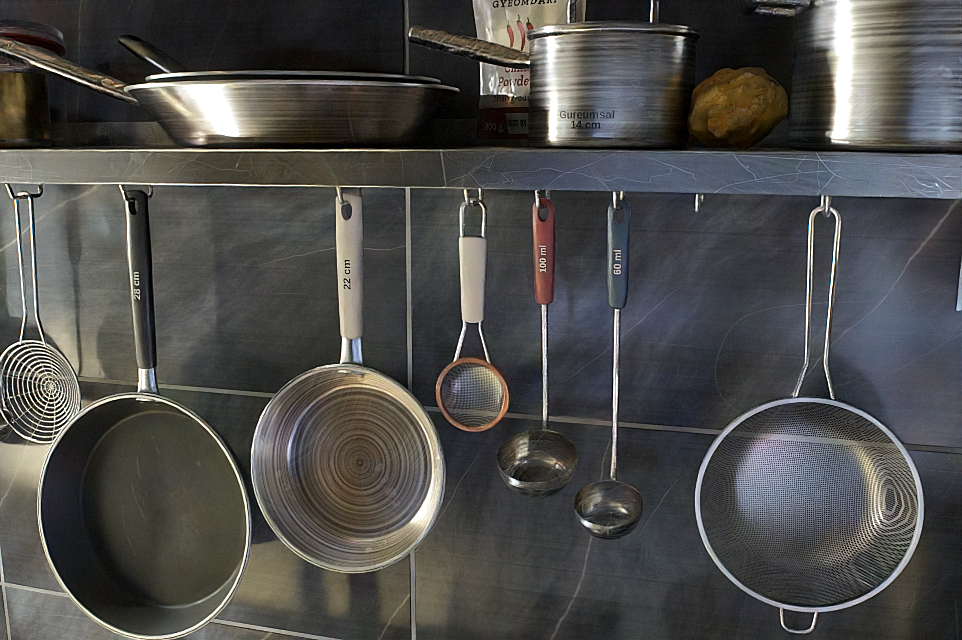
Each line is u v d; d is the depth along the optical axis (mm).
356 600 1135
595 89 718
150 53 982
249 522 1015
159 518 1099
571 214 978
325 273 1067
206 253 1104
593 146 728
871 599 965
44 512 1094
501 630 1088
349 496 1019
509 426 1040
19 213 1063
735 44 904
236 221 1086
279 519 1009
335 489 1023
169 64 968
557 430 1026
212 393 1137
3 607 1297
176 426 1089
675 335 972
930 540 938
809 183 656
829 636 984
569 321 1000
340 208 948
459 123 989
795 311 935
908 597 955
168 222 1111
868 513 896
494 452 1050
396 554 970
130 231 1018
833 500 910
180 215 1105
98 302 1159
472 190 1003
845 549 901
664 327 973
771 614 997
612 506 955
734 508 988
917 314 903
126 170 804
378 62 1005
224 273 1102
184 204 1100
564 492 1036
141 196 1010
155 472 1099
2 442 1242
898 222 893
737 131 713
